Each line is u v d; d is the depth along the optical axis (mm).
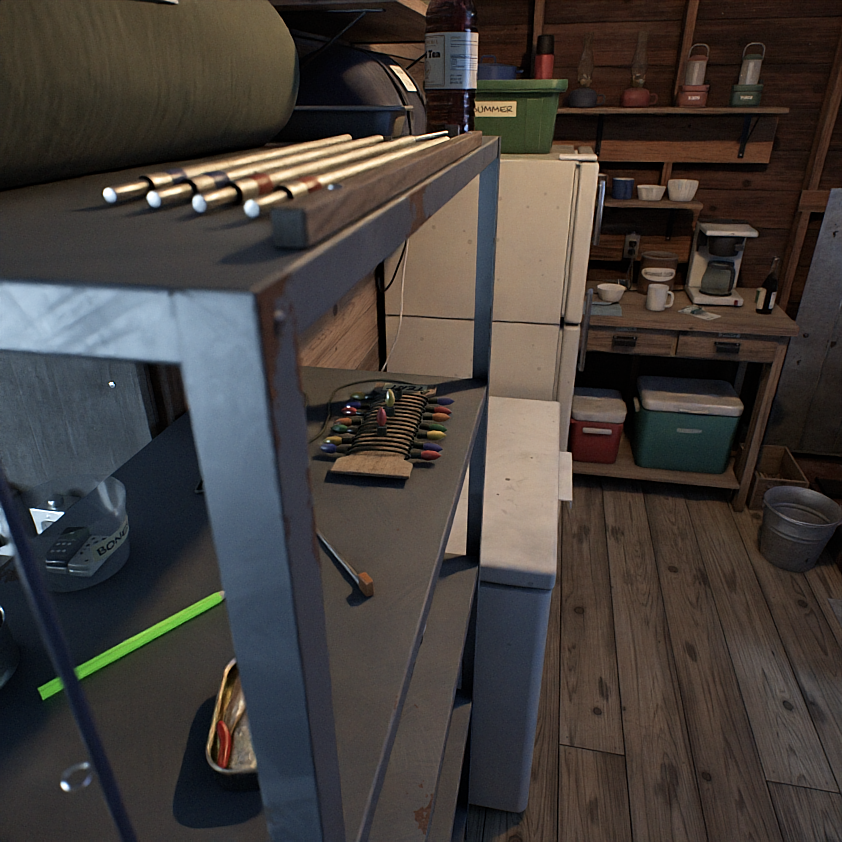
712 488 3133
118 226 301
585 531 2831
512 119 1918
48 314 219
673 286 3040
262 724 294
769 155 2756
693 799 1755
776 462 3182
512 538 1406
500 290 1969
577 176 1794
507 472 1651
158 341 215
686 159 2826
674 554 2687
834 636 2280
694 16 2594
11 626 593
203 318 205
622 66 2803
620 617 2365
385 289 2017
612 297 2813
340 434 925
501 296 1977
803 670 2145
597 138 2855
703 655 2204
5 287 217
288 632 263
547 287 1936
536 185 1815
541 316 1980
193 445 898
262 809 440
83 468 1026
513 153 1968
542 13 2693
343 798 446
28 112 378
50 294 215
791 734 1931
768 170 2858
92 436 992
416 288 2020
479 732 1569
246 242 266
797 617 2361
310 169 436
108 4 436
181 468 843
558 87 1839
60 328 220
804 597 2455
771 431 3260
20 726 499
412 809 824
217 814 437
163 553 687
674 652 2216
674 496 3073
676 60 2746
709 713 1998
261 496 233
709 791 1775
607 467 3045
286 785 311
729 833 1674
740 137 2748
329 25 1220
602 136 2852
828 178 2825
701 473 2992
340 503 769
